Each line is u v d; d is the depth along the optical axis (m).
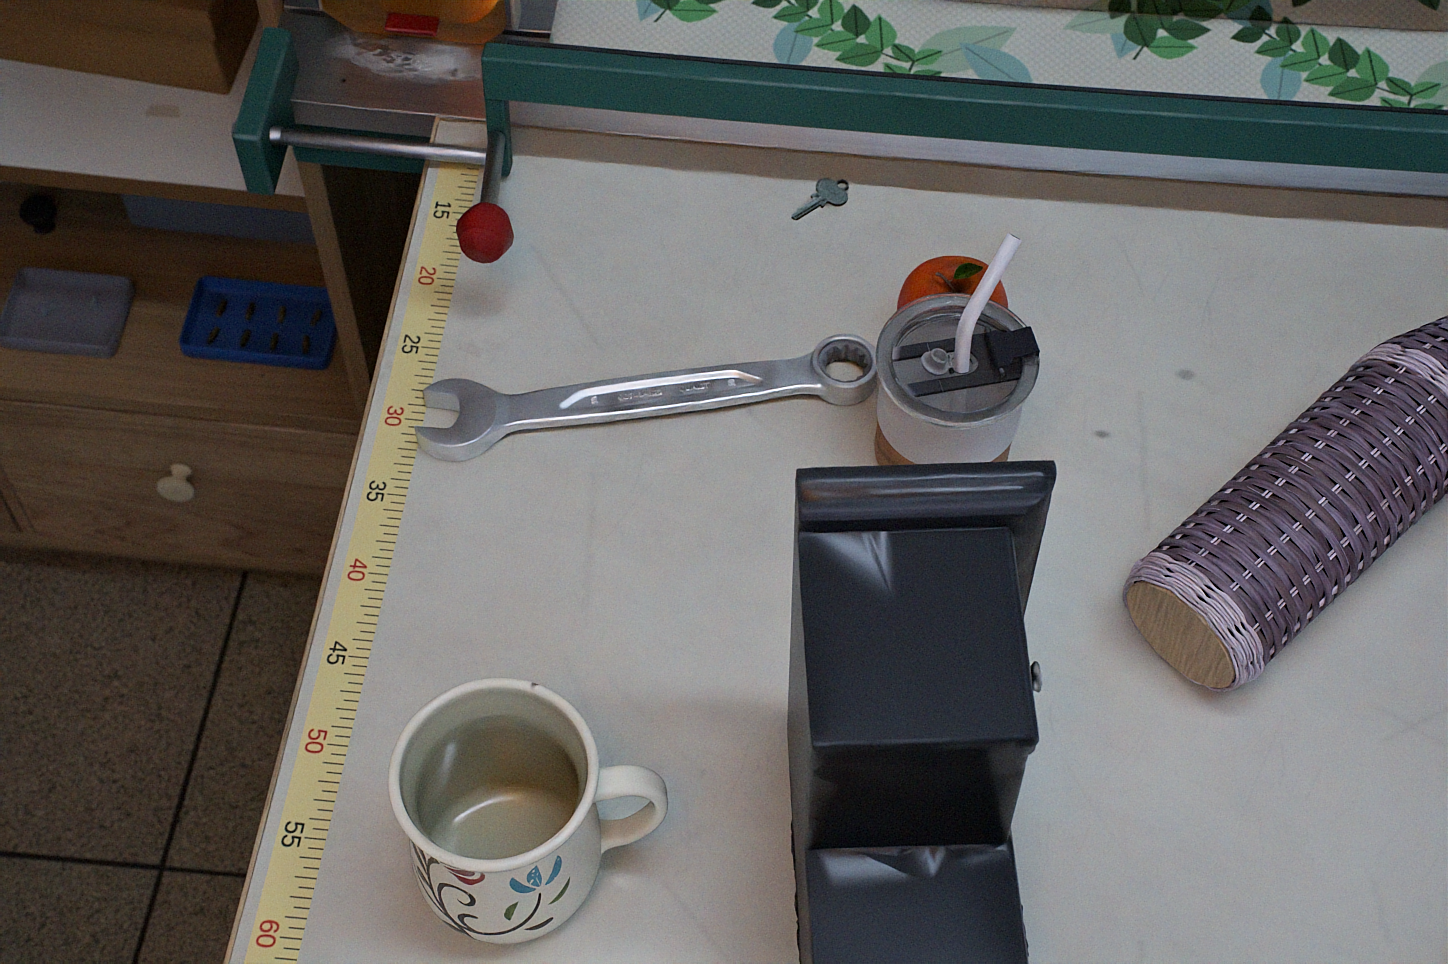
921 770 0.806
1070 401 1.141
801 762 0.875
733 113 1.166
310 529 1.921
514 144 1.241
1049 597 1.072
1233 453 1.122
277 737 1.961
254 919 0.972
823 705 0.797
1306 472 1.016
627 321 1.169
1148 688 1.043
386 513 1.095
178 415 1.794
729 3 1.306
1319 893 0.985
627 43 1.286
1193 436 1.128
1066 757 1.021
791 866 0.988
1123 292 1.183
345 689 1.037
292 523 1.916
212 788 1.932
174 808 1.920
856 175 1.230
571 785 0.975
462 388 1.122
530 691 0.920
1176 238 1.205
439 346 1.156
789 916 0.974
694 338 1.162
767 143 1.244
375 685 1.039
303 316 1.826
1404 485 1.016
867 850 0.868
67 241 1.872
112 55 1.615
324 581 1.073
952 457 1.048
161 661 2.004
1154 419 1.134
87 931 1.856
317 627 1.058
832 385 1.123
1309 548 0.997
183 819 1.915
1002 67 1.278
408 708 1.032
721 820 1.001
